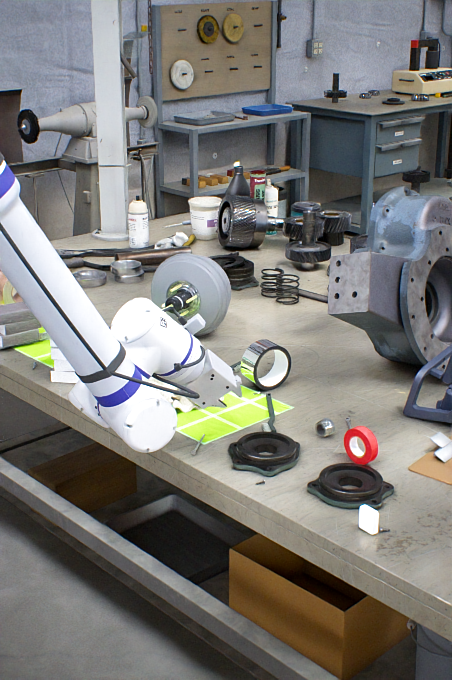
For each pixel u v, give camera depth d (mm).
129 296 2922
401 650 2390
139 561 2438
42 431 3508
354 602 2559
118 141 3415
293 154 6516
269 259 3282
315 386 2308
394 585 1609
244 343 2565
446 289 2455
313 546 1734
